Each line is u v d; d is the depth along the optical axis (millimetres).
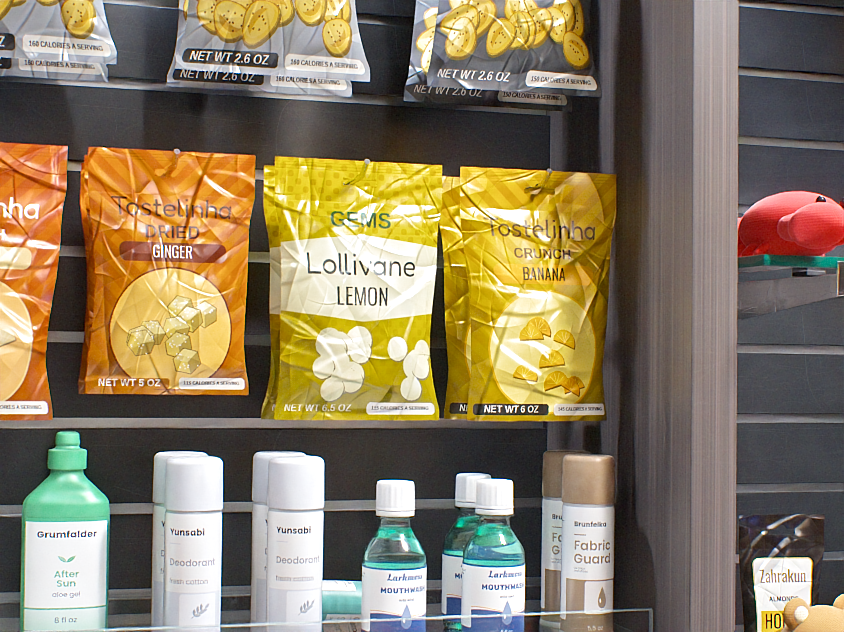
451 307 1287
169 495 1117
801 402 1641
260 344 1377
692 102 1165
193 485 1110
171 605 1112
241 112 1365
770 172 1638
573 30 1249
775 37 1644
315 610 1140
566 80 1260
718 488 1161
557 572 1253
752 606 1466
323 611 1245
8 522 1296
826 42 1663
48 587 1123
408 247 1212
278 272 1230
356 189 1208
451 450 1414
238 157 1180
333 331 1182
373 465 1392
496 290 1227
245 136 1365
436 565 1407
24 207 1127
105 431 1322
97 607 1136
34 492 1134
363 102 1412
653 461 1218
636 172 1261
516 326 1228
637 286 1254
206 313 1157
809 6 1672
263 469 1184
